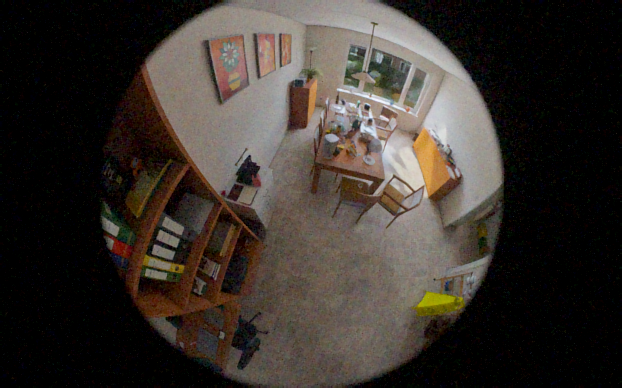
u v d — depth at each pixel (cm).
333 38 228.9
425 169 270.1
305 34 228.1
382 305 147.2
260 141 216.8
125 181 35.3
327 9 74.5
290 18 133.2
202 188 67.4
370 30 142.0
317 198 243.6
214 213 76.0
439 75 186.1
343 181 206.8
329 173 272.9
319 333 130.2
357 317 141.1
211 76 80.9
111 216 18.2
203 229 70.2
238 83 114.4
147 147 46.9
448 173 187.4
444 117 222.2
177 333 57.1
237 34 72.5
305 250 197.5
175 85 53.9
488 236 148.1
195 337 62.2
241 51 92.7
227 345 66.6
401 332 112.8
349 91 347.7
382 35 150.8
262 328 131.4
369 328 128.3
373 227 216.6
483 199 108.1
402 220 222.3
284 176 266.1
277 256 191.3
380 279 170.6
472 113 119.7
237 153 163.3
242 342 88.9
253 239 162.9
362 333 124.9
